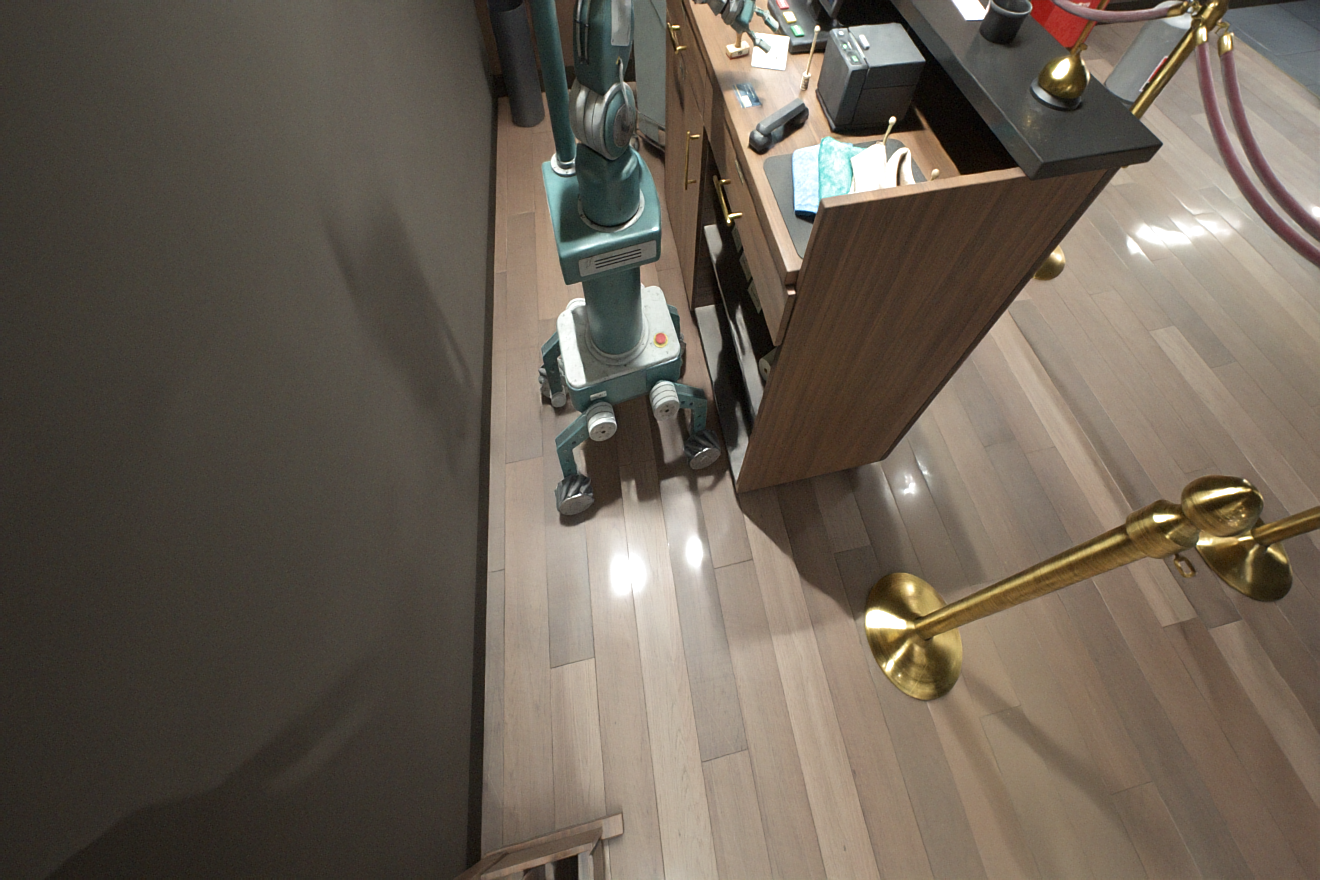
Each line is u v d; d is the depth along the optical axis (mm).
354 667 777
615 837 1208
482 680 1348
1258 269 2145
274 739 598
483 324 1820
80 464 423
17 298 393
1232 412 1799
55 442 407
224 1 668
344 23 1010
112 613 434
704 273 1752
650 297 1421
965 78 844
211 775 510
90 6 481
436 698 1052
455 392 1416
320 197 843
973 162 978
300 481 703
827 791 1254
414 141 1332
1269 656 1411
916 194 731
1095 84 817
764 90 1096
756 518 1595
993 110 794
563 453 1408
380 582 885
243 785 547
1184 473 1682
